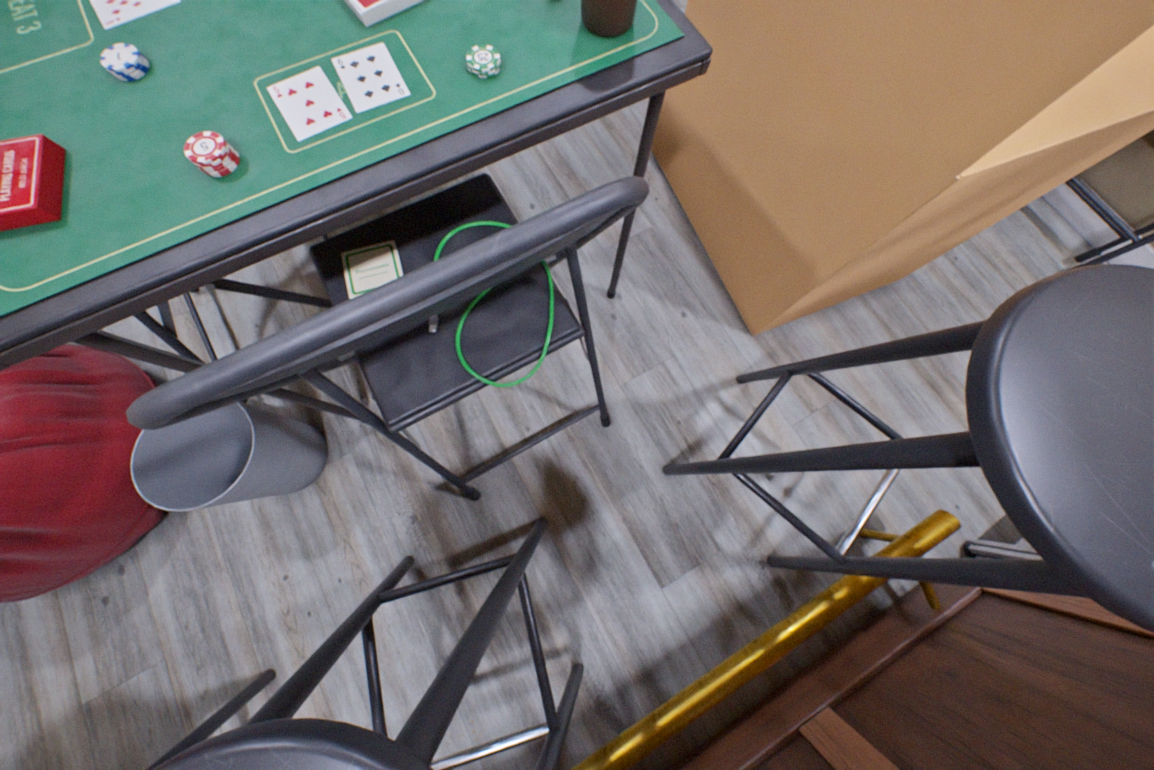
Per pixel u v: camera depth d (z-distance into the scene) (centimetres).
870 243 69.5
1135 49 61.6
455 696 35.8
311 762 24.2
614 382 109.7
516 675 90.7
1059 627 71.6
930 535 83.1
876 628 92.2
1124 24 37.5
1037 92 44.3
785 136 78.5
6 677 87.7
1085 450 31.1
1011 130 47.4
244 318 111.4
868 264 83.4
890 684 79.0
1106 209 109.8
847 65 62.4
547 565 97.0
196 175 40.4
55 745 84.8
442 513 99.4
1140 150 110.1
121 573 93.8
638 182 31.8
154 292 38.8
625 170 128.6
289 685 44.1
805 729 78.4
